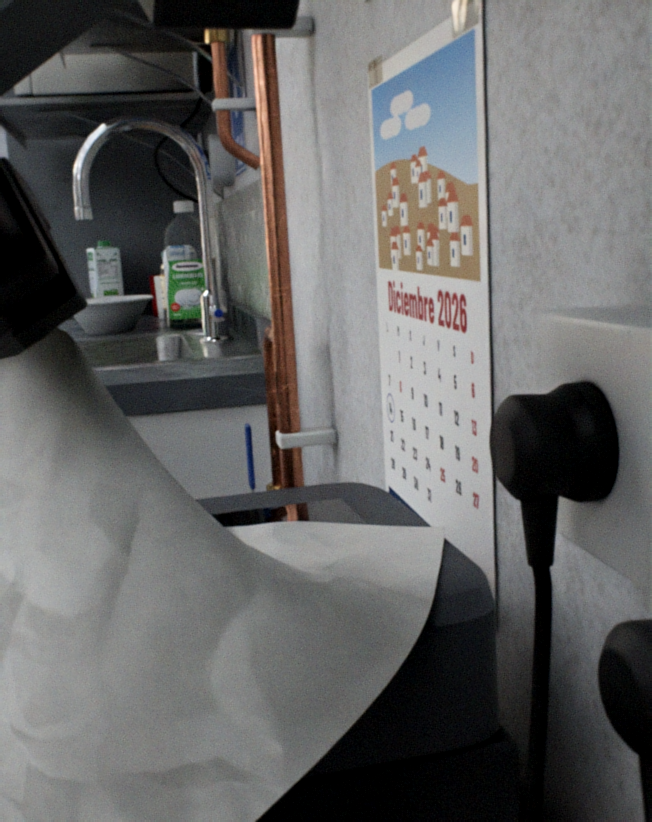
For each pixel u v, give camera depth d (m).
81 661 0.354
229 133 1.311
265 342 1.039
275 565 0.366
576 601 0.444
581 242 0.406
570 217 0.414
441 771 0.401
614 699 0.258
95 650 0.353
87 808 0.355
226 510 0.527
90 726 0.353
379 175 0.710
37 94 1.762
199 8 0.284
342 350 0.907
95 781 0.354
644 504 0.298
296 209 1.084
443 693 0.396
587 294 0.405
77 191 1.484
